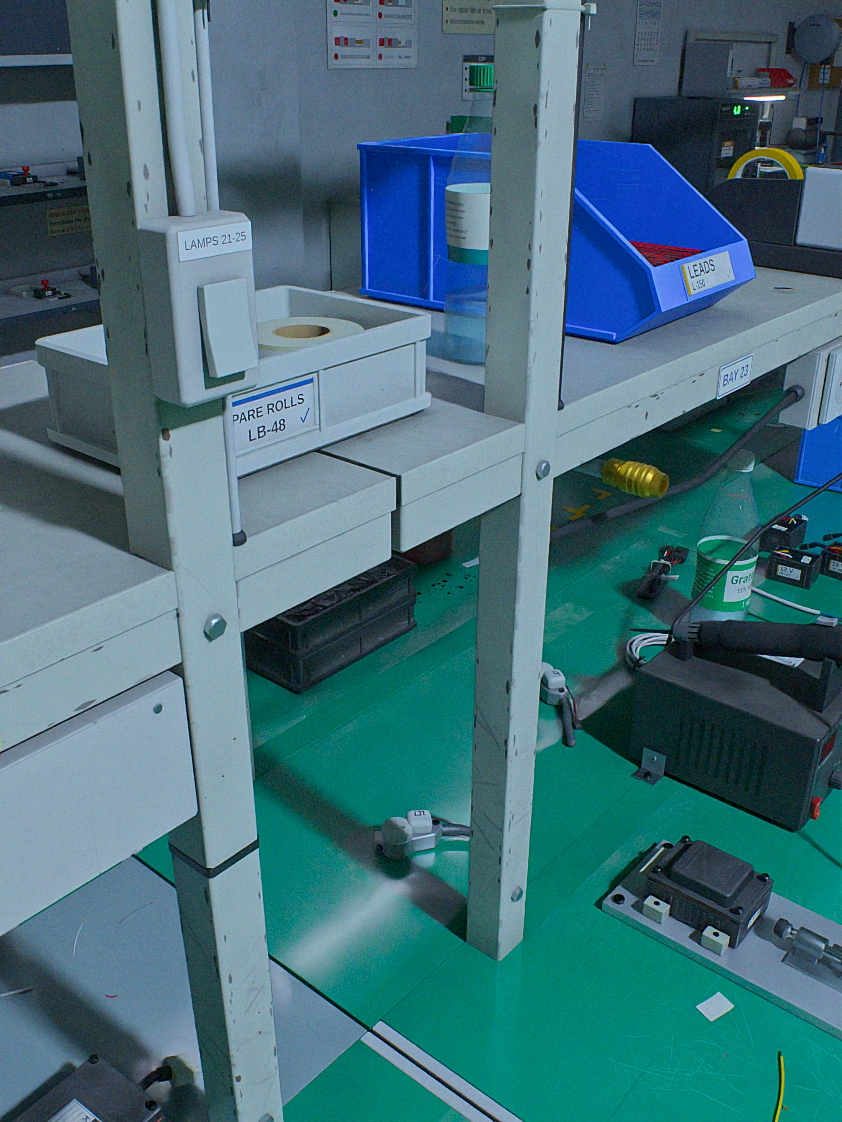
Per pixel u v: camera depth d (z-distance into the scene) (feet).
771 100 25.118
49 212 12.083
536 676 2.791
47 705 1.621
